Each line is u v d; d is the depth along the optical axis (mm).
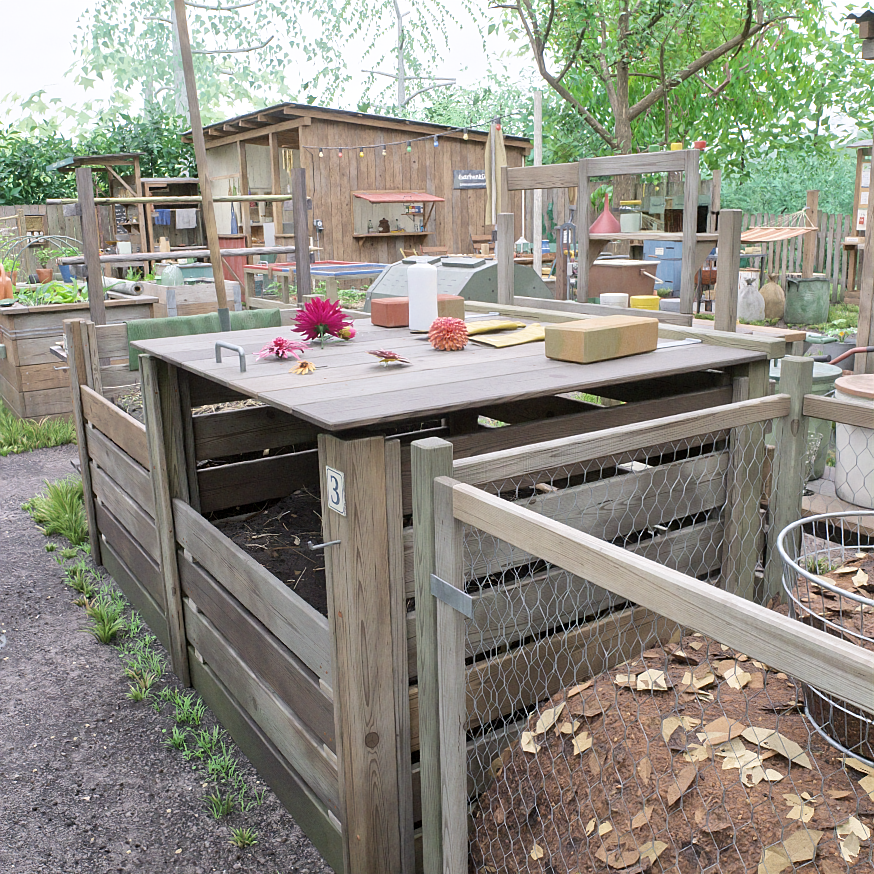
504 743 1651
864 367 4841
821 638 695
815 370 2532
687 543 1839
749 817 1026
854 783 1064
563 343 1720
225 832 1810
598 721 1258
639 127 13273
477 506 1075
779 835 991
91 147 13742
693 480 1809
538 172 3001
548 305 3064
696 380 2021
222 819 1851
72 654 2581
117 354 3189
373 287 4025
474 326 2149
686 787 1081
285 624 1698
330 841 1679
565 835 1170
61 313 5065
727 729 1166
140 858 1736
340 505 1343
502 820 1269
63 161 11289
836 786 1055
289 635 1689
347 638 1408
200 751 2074
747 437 1845
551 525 965
